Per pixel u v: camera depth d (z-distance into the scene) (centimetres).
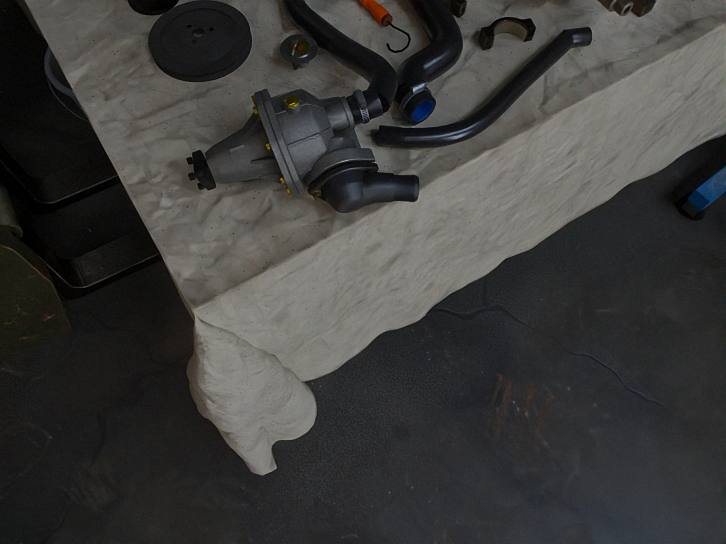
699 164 174.0
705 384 146.0
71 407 142.5
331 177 68.7
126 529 131.2
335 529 131.4
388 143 78.4
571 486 135.6
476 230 100.5
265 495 134.4
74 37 88.1
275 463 125.8
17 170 143.4
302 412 111.3
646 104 98.5
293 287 78.4
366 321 106.2
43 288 119.3
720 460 138.3
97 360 147.5
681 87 101.5
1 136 176.6
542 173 97.2
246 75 85.3
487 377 146.3
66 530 131.0
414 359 148.2
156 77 85.0
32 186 150.3
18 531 130.8
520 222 112.4
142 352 148.5
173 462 137.3
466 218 92.6
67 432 140.0
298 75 85.3
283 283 76.1
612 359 148.5
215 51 84.9
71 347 148.9
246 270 71.9
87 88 83.9
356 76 85.3
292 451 138.5
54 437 139.5
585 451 139.0
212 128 81.2
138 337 150.1
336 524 131.9
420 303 115.0
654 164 133.6
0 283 111.6
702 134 134.4
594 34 89.1
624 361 148.3
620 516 133.0
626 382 146.0
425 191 78.2
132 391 144.3
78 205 166.6
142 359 147.7
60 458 137.5
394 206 76.6
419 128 78.3
